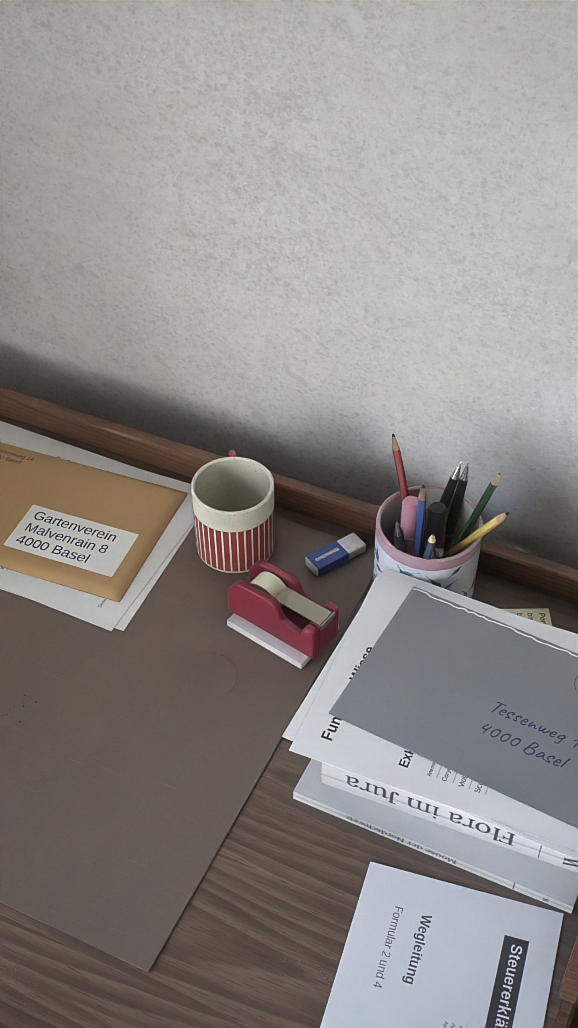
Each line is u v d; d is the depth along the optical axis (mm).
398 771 995
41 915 998
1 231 1373
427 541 1099
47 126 1244
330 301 1236
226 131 1155
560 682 1054
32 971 966
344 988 954
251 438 1419
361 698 1044
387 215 1140
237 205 1207
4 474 1351
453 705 1038
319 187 1152
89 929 989
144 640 1198
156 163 1216
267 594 1163
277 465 1431
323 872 1026
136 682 1163
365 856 1036
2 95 1242
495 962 968
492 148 1049
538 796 976
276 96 1106
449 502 1191
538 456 1252
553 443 1233
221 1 1066
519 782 985
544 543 1328
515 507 1312
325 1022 935
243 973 965
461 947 977
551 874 1010
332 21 1034
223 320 1317
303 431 1375
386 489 1379
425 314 1196
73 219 1313
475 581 1252
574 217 1058
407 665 1068
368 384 1288
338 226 1172
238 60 1099
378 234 1158
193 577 1255
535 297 1129
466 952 974
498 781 986
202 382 1393
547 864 1016
